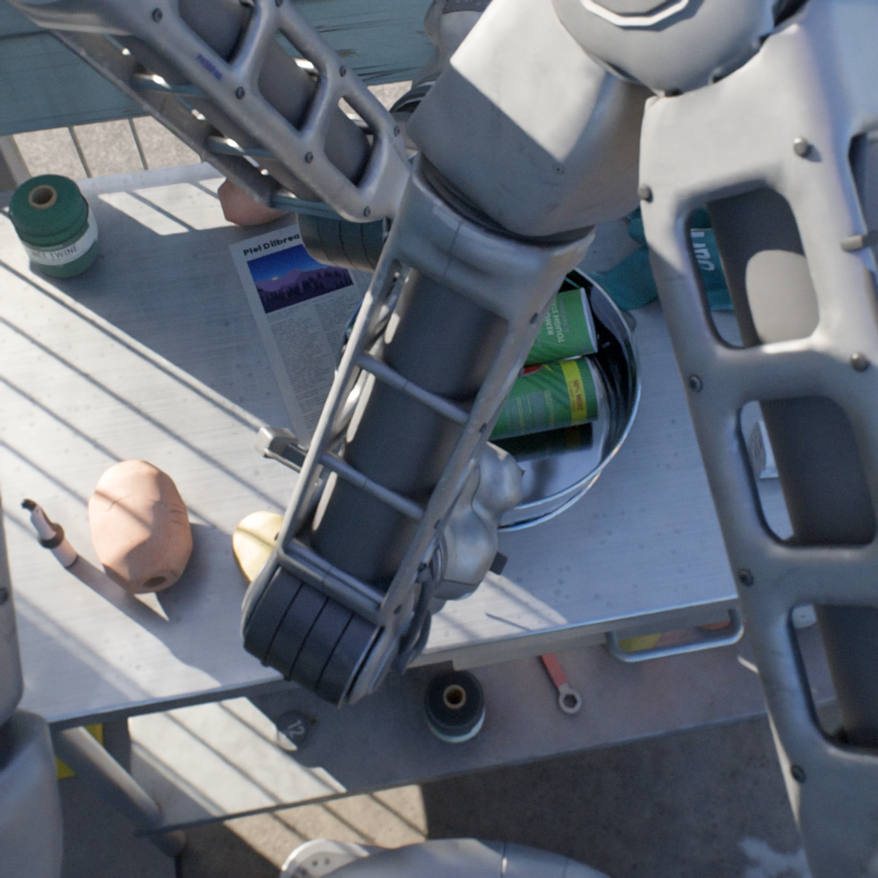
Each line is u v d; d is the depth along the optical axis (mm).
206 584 1177
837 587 387
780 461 416
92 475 1242
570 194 463
